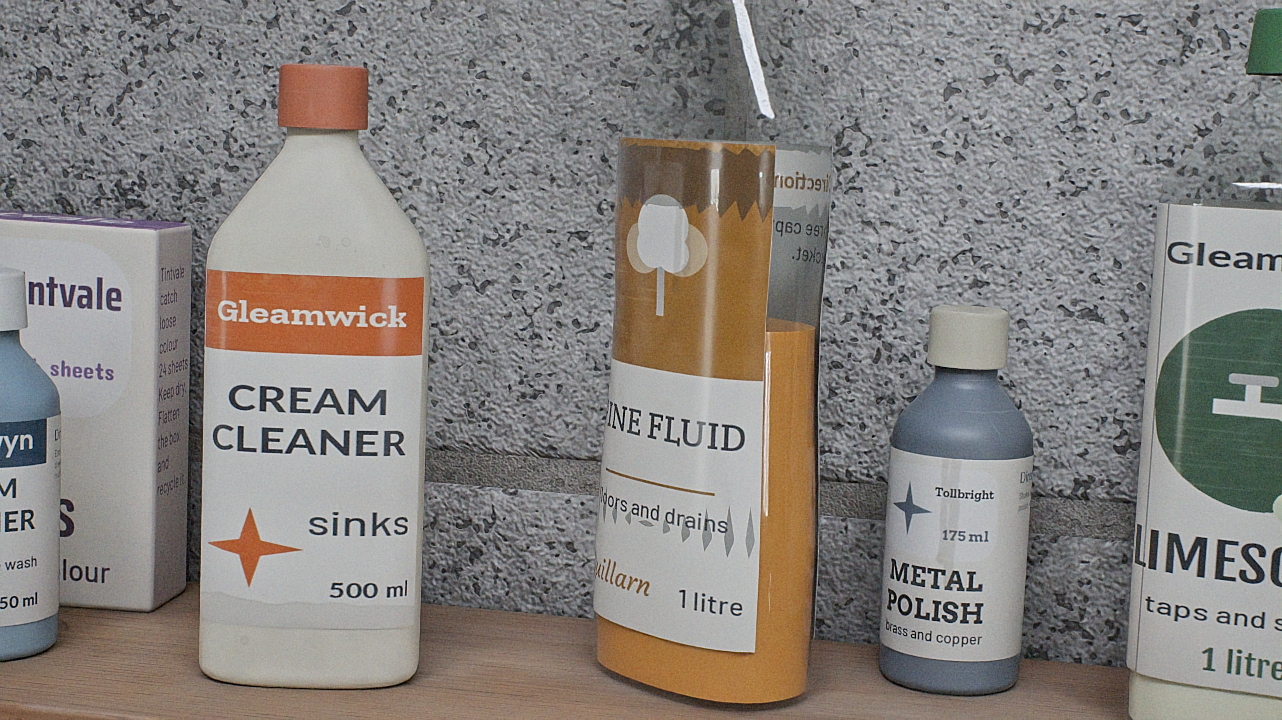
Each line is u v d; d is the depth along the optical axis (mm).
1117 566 793
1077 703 739
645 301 719
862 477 808
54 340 801
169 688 710
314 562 708
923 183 792
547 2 813
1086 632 798
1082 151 778
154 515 805
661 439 715
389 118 831
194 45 844
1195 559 680
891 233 796
